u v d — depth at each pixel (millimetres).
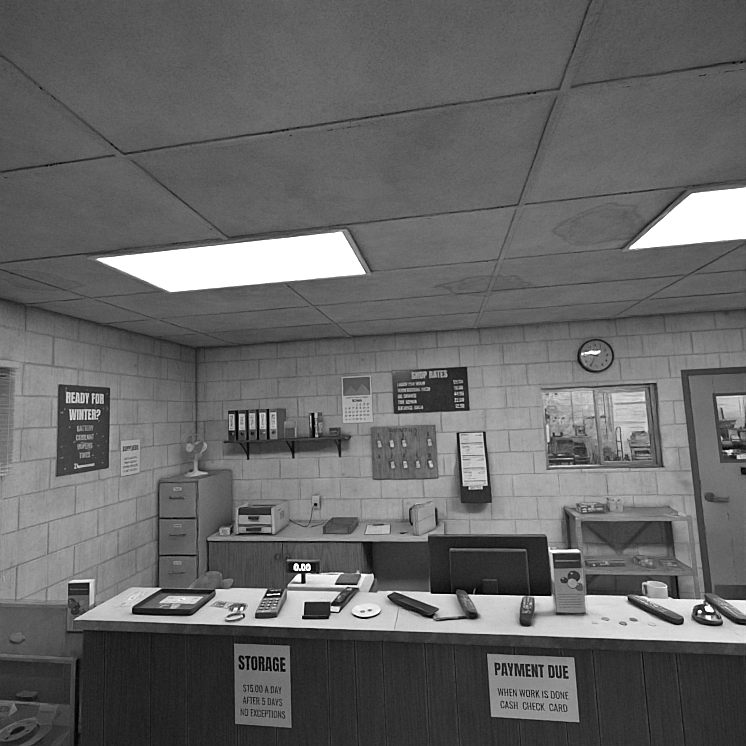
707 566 3654
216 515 4063
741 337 3768
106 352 3350
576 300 3219
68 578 2911
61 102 1039
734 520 3657
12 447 2583
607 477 3840
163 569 3764
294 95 1049
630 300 3291
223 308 3015
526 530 3909
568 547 3830
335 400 4292
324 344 4361
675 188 1577
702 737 1348
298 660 1565
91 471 3145
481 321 3839
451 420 4097
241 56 930
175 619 1633
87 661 1693
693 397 3788
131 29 855
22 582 2596
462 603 1600
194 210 1596
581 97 1097
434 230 1866
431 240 1973
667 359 3846
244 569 3773
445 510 4037
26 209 1539
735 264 2518
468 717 1459
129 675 1661
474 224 1823
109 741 1651
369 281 2544
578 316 3802
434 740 1469
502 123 1185
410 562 4029
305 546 3706
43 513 2755
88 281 2333
